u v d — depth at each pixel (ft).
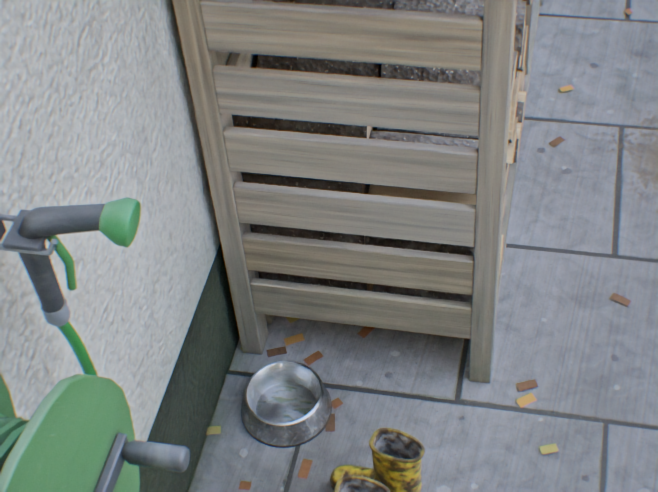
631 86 9.825
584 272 8.409
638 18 10.484
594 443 7.402
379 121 6.232
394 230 6.847
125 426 4.081
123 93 5.563
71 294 5.206
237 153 6.639
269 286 7.487
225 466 7.458
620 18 10.501
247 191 6.859
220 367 7.813
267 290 7.522
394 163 6.441
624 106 9.653
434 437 7.514
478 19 5.632
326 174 6.616
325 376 7.911
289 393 7.794
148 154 5.994
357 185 6.999
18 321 4.705
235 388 7.885
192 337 7.105
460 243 6.812
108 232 4.015
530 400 7.655
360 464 7.410
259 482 7.359
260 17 5.876
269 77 6.162
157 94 6.031
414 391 7.774
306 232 7.381
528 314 8.172
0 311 4.538
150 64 5.882
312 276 7.321
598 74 9.965
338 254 7.112
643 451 7.339
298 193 6.787
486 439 7.477
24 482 3.301
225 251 7.310
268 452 7.511
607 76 9.938
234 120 6.964
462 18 5.646
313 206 6.838
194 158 6.763
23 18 4.466
